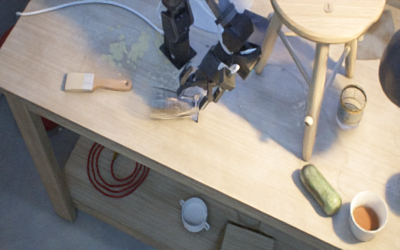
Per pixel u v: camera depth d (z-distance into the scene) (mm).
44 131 2114
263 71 1868
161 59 1895
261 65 1817
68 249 2539
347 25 1388
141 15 1966
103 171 2542
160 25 1958
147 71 1876
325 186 1630
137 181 2510
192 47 1915
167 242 2394
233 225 2373
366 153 1732
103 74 1874
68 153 2747
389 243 1609
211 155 1738
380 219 1612
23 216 2610
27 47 1927
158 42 1926
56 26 1964
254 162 1726
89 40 1935
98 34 1945
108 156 2574
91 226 2584
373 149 1738
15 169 2714
